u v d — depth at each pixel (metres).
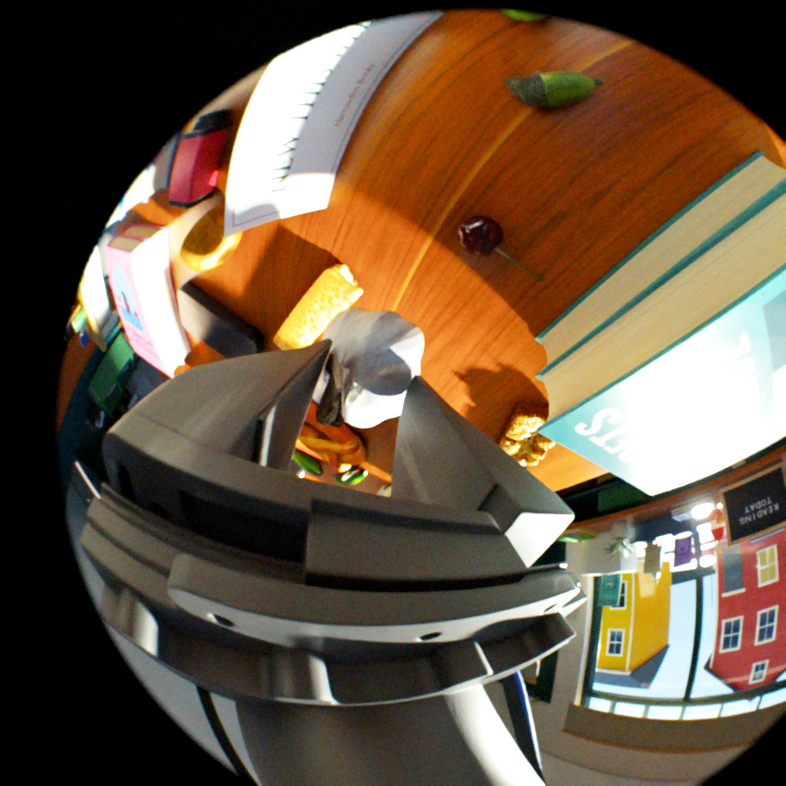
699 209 0.068
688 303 0.078
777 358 0.057
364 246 0.130
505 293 0.155
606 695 1.114
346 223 0.115
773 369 0.063
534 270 0.138
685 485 1.004
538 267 0.136
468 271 0.144
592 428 0.124
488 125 0.064
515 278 0.145
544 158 0.078
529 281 0.145
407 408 0.099
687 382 0.086
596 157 0.070
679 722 0.445
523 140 0.070
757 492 0.680
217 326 0.163
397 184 0.096
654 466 0.150
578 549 2.127
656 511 1.162
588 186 0.086
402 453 0.091
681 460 0.140
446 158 0.083
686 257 0.074
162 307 0.112
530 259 0.132
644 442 0.128
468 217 0.114
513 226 0.116
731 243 0.053
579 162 0.075
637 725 0.663
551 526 0.054
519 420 0.243
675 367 0.082
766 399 0.078
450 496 0.062
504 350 0.197
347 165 0.081
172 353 0.167
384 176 0.091
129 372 1.050
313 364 0.056
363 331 0.090
